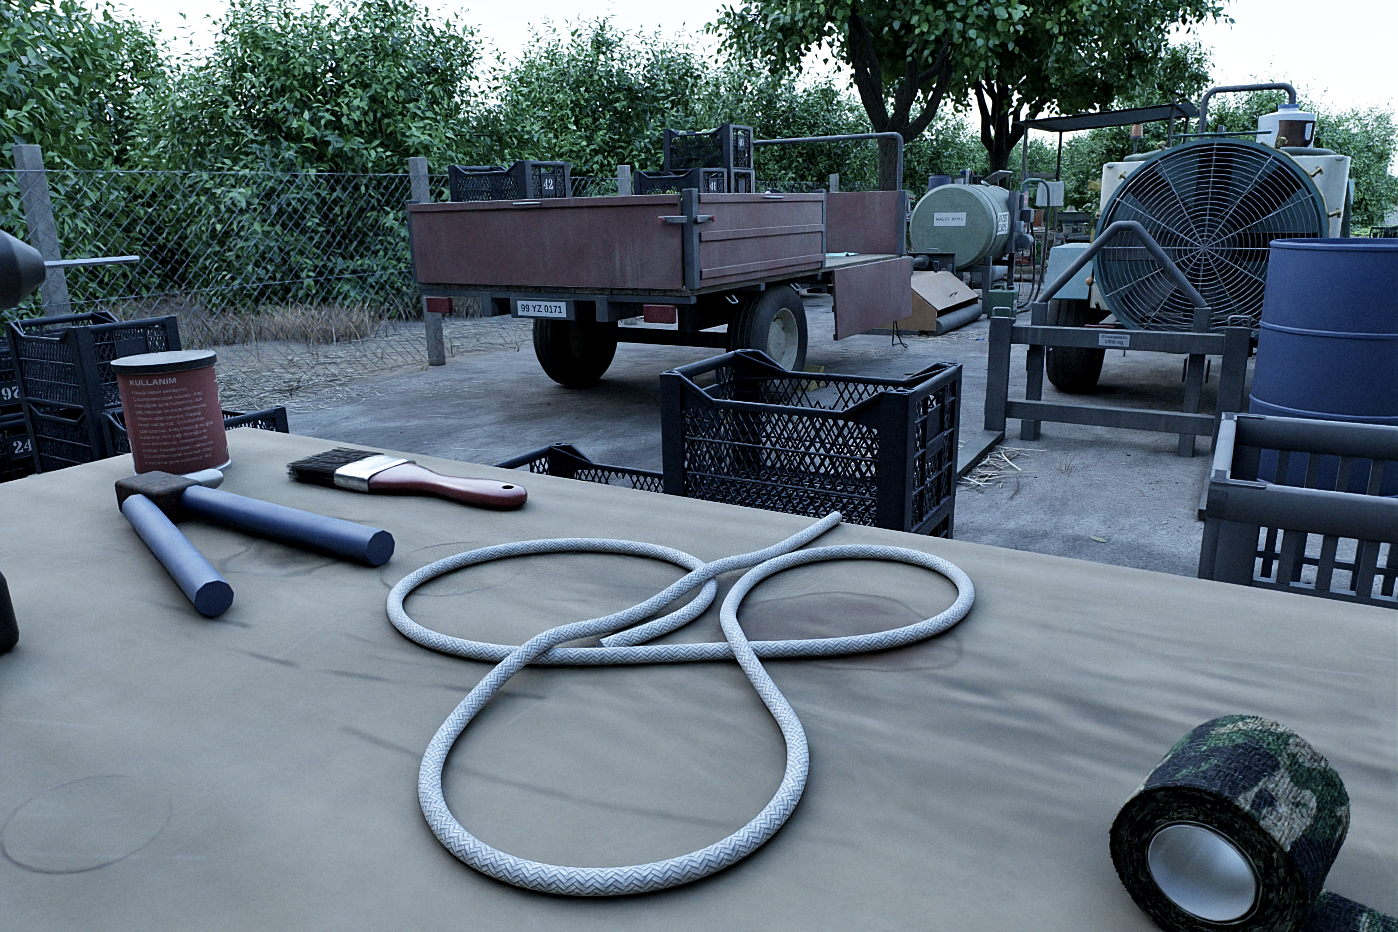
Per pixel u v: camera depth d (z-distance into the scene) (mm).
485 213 4436
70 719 389
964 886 282
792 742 348
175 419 735
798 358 5205
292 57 9004
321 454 755
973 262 8647
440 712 390
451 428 4710
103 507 682
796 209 4738
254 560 568
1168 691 390
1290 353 3275
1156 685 395
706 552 563
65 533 626
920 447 1761
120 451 3119
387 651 445
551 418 4886
